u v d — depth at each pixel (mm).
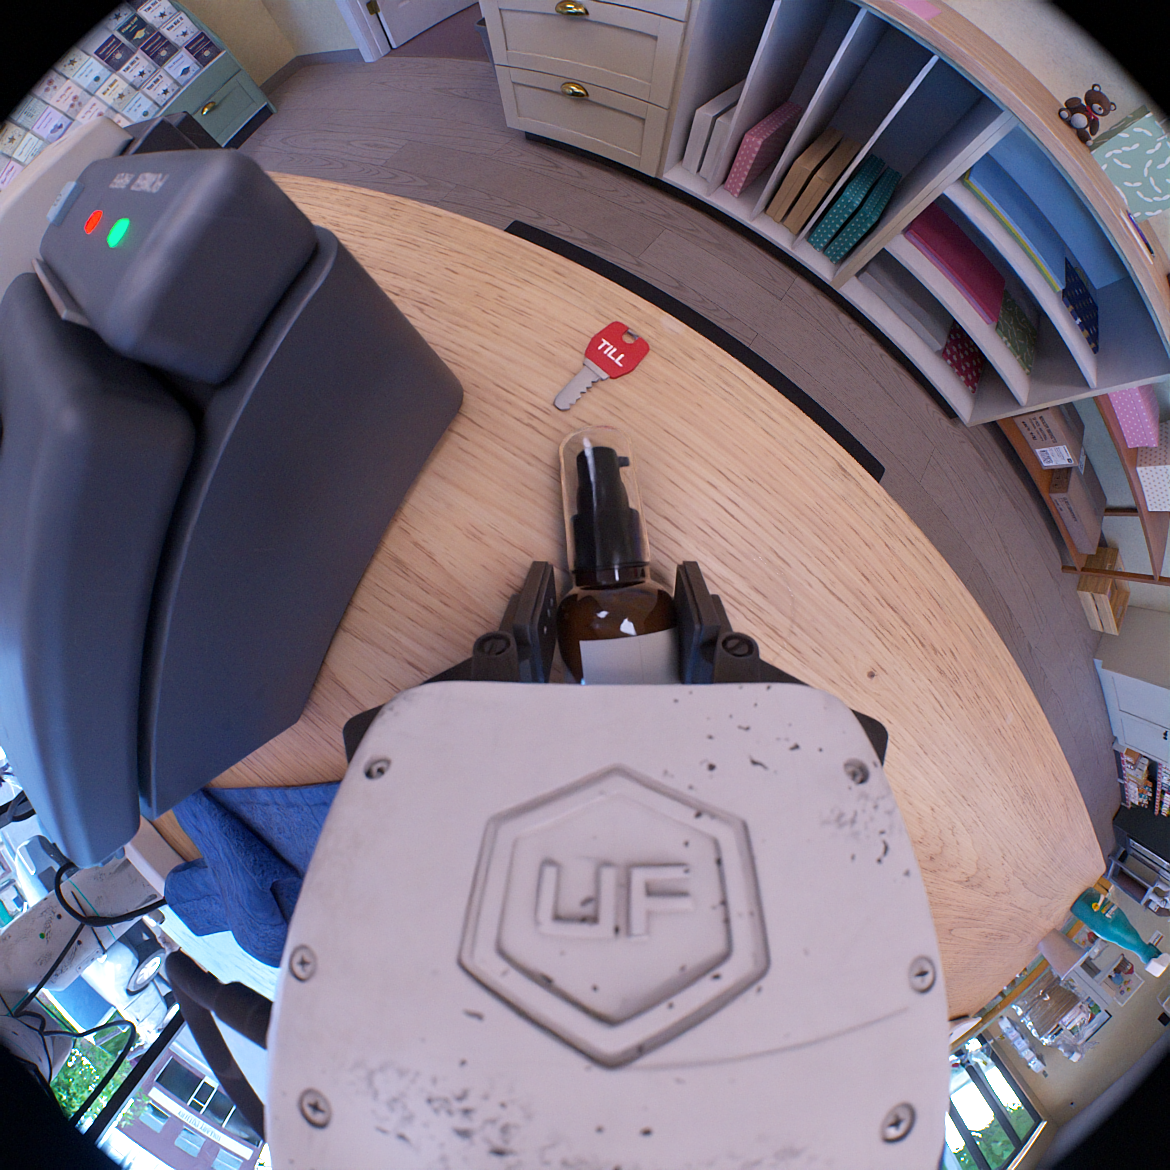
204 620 73
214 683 86
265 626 103
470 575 163
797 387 1014
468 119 866
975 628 166
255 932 136
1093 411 668
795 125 665
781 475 158
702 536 161
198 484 56
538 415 155
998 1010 238
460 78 814
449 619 165
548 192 933
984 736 175
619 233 958
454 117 862
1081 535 874
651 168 801
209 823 164
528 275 147
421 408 120
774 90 480
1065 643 1123
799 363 1008
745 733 61
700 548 162
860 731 59
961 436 1022
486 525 161
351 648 167
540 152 904
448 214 141
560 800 52
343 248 54
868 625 166
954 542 1069
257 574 88
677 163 818
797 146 554
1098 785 1284
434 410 129
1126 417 435
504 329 150
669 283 981
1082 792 1275
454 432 156
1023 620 1106
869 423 1027
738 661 96
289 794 169
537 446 157
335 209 138
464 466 158
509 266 146
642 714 66
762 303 985
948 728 174
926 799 180
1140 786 988
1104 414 478
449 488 159
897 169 595
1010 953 236
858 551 161
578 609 126
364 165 888
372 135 860
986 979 244
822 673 168
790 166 673
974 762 178
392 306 80
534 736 62
